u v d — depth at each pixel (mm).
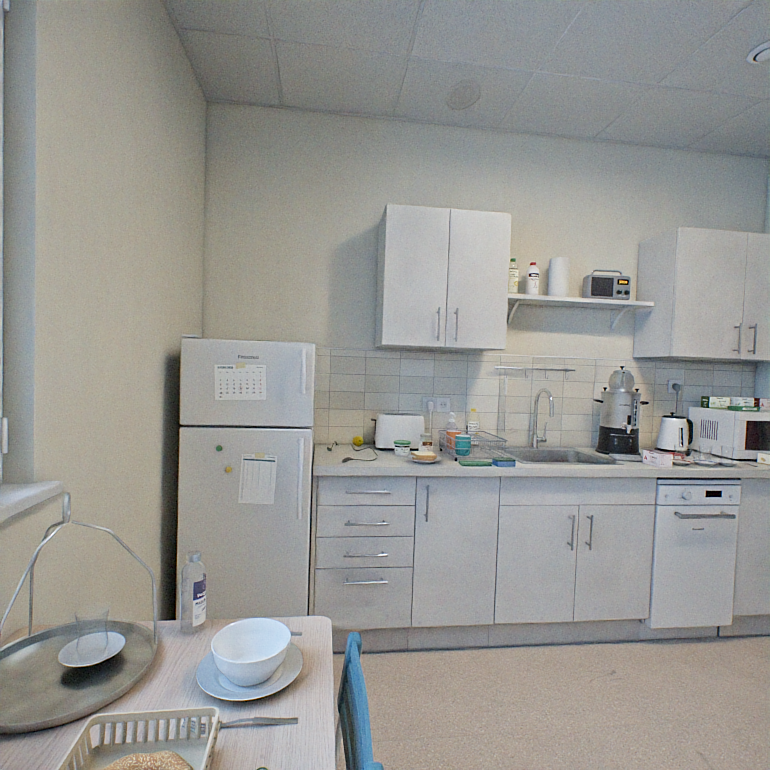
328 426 2662
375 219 2651
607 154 2807
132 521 1679
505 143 2726
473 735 1736
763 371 2938
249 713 812
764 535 2388
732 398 2768
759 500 2376
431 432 2739
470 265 2391
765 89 2255
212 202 2537
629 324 2870
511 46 2019
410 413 2649
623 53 2039
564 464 2289
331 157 2606
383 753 1641
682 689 2034
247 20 1919
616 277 2702
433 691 1967
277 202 2580
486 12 1833
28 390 1084
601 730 1782
